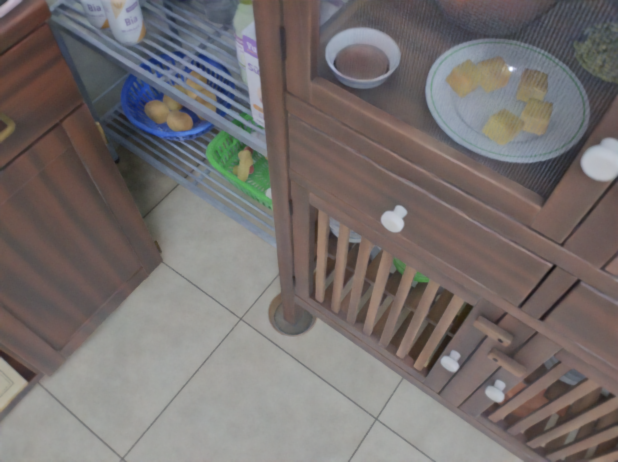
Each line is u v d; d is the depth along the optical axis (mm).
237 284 1419
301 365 1317
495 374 865
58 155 891
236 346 1338
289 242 982
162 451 1219
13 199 867
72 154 922
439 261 723
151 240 1259
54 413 1256
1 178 819
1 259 913
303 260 1014
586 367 692
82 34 1130
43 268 1013
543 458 992
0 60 715
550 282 612
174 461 1210
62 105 843
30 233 938
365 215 755
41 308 1069
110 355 1325
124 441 1229
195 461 1210
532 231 572
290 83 644
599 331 619
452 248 681
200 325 1364
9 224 887
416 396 1284
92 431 1238
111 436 1234
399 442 1234
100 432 1237
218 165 1300
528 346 742
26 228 924
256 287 1415
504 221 586
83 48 1351
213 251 1465
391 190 671
